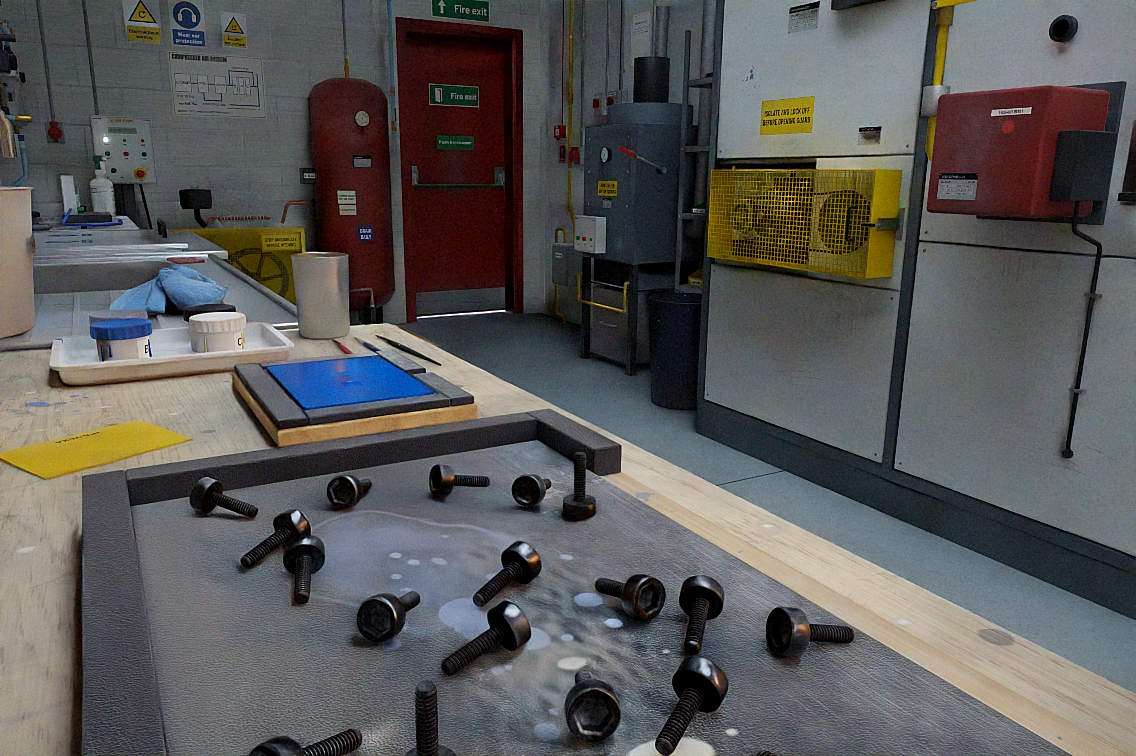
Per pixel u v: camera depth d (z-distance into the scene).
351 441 0.490
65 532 0.443
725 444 3.455
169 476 0.435
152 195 5.228
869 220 2.543
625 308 4.552
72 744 0.280
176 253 1.986
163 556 0.372
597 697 0.248
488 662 0.294
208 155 5.336
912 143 2.525
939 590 2.258
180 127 5.225
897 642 0.316
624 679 0.285
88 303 1.261
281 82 5.458
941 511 2.578
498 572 0.360
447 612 0.327
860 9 2.636
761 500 2.875
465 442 0.517
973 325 2.414
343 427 0.590
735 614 0.328
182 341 0.905
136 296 1.161
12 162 4.838
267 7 5.323
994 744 0.254
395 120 5.522
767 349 3.174
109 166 4.567
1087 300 2.129
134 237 2.242
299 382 0.672
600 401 4.116
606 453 0.485
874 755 0.248
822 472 2.996
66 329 1.053
